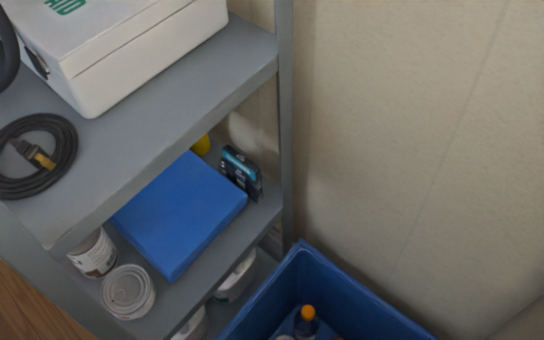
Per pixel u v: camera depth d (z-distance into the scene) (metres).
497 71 0.418
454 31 0.427
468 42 0.423
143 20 0.480
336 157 0.708
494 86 0.430
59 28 0.454
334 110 0.638
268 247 1.176
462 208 0.566
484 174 0.506
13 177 0.441
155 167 0.459
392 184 0.644
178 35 0.533
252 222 0.816
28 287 1.222
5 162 0.455
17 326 1.140
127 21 0.463
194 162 0.866
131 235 0.764
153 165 0.455
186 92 0.515
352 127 0.632
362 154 0.653
